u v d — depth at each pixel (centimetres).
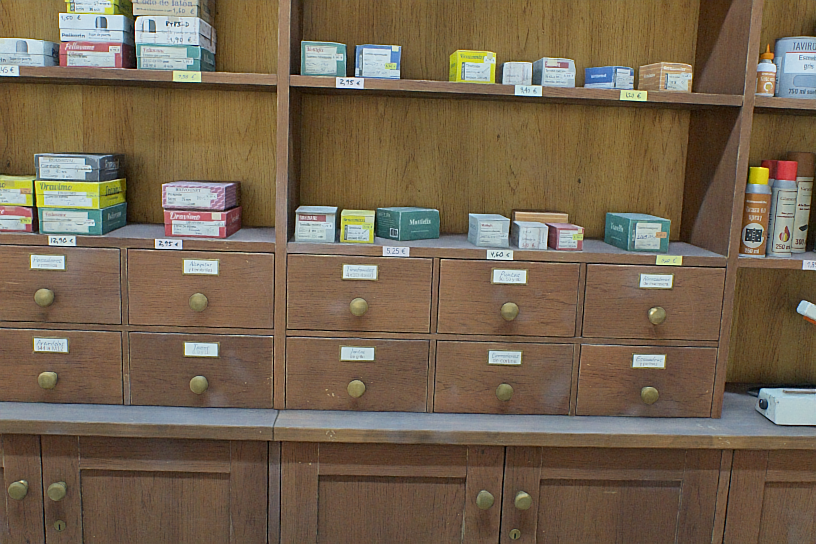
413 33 170.2
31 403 153.1
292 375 154.7
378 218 163.0
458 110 173.2
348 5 168.7
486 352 155.6
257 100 171.1
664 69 150.0
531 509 154.2
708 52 166.3
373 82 146.5
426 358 155.3
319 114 172.1
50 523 150.5
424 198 176.0
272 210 175.0
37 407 151.1
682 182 177.9
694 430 152.8
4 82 166.5
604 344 157.0
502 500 154.1
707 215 164.7
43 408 150.7
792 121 176.7
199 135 171.7
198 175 173.1
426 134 173.8
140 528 152.3
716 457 154.1
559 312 154.9
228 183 160.9
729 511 156.1
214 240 150.0
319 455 150.6
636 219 156.1
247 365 154.0
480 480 152.7
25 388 152.9
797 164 164.0
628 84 152.7
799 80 152.2
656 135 175.9
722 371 158.4
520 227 154.8
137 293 150.8
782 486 156.6
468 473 152.4
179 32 146.8
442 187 175.8
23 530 150.5
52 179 148.3
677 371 157.9
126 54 149.9
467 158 175.0
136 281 150.4
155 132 171.2
